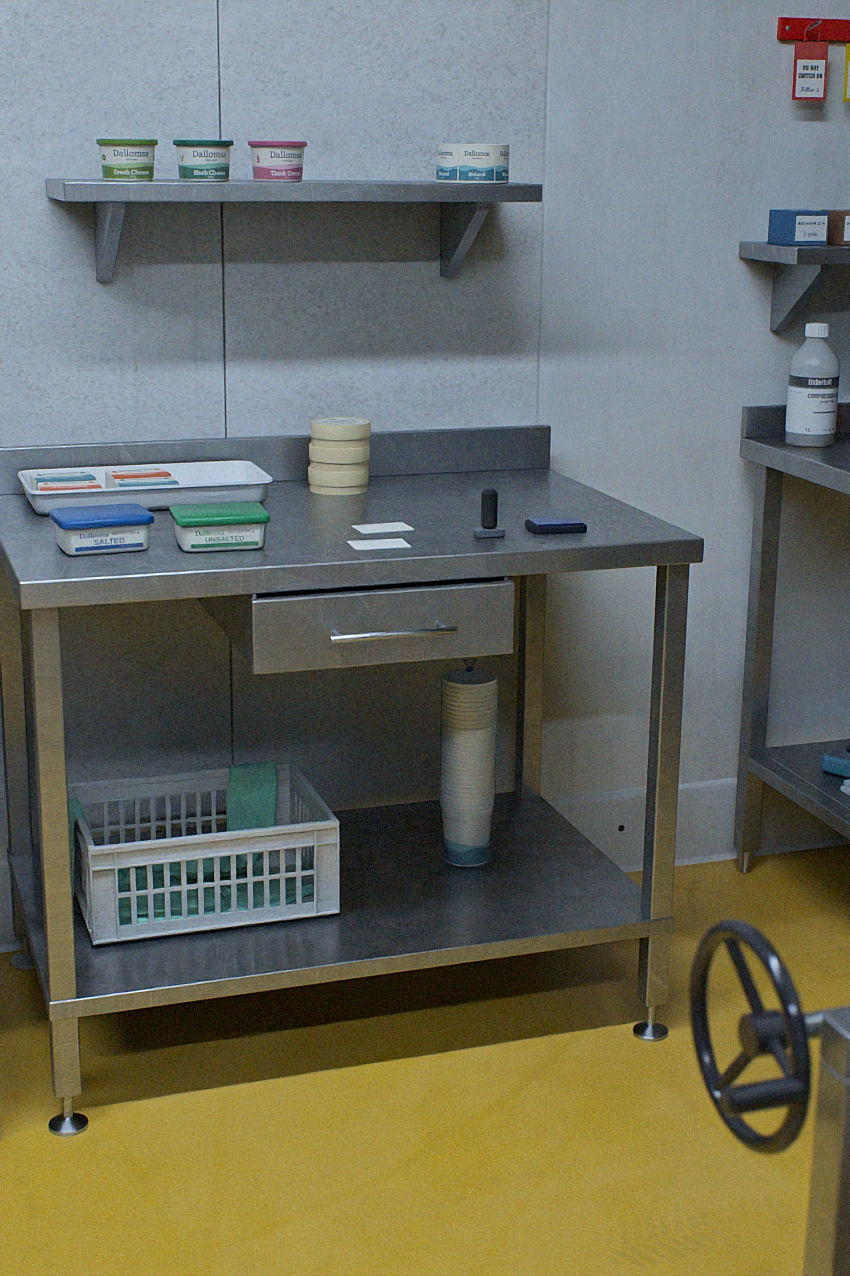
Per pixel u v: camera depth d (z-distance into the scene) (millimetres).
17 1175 2542
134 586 2455
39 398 3036
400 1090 2784
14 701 3050
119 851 2729
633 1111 2731
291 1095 2765
